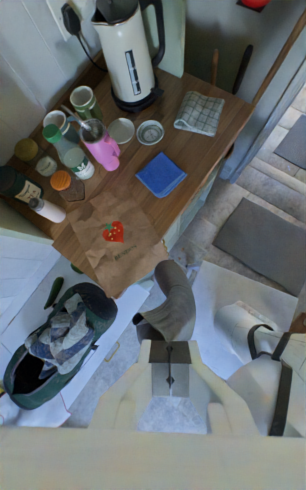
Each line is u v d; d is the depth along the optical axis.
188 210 0.970
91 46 0.582
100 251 0.550
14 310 0.984
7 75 0.460
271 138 1.496
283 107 0.782
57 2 0.452
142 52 0.489
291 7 0.553
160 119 0.607
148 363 0.075
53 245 0.572
